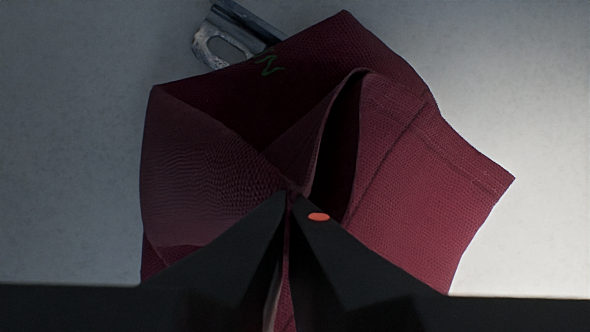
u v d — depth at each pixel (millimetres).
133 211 269
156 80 267
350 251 74
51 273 270
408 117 240
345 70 228
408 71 243
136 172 268
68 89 268
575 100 264
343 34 225
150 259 267
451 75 265
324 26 225
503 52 264
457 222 263
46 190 269
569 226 266
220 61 262
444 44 265
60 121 268
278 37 237
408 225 258
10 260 270
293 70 235
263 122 252
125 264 270
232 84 254
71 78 267
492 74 265
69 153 268
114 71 267
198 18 266
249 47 262
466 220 263
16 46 267
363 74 215
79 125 268
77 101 268
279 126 248
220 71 255
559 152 265
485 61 265
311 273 76
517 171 266
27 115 268
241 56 266
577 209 266
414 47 265
